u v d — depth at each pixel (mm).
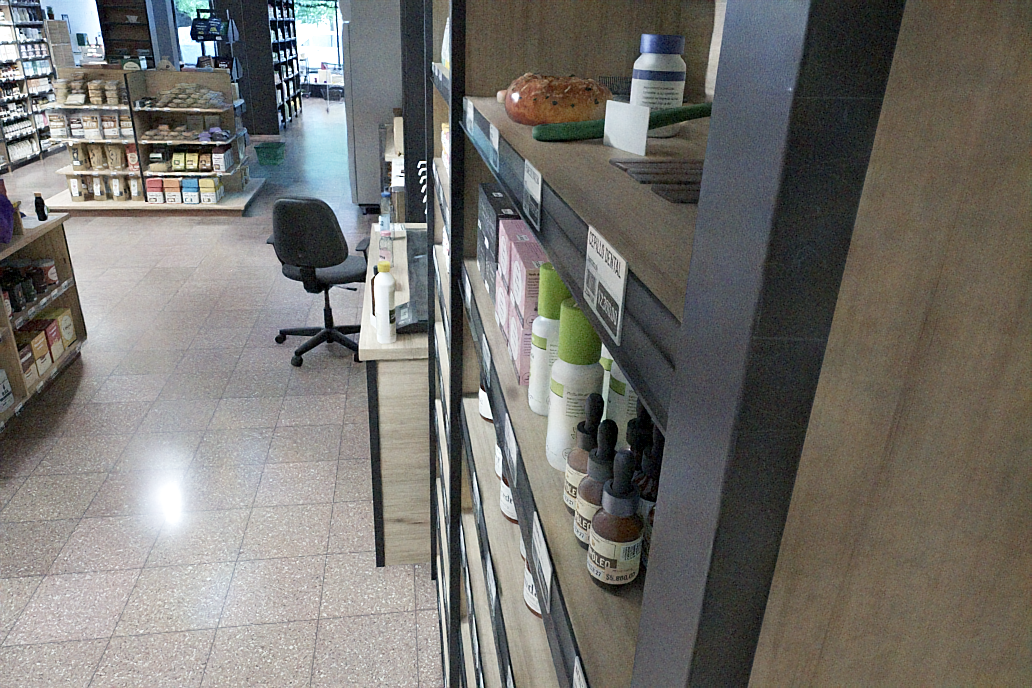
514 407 684
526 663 704
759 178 156
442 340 2008
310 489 2974
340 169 9359
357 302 4968
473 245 1117
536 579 519
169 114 7070
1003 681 246
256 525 2750
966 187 167
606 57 1036
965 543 215
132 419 3427
